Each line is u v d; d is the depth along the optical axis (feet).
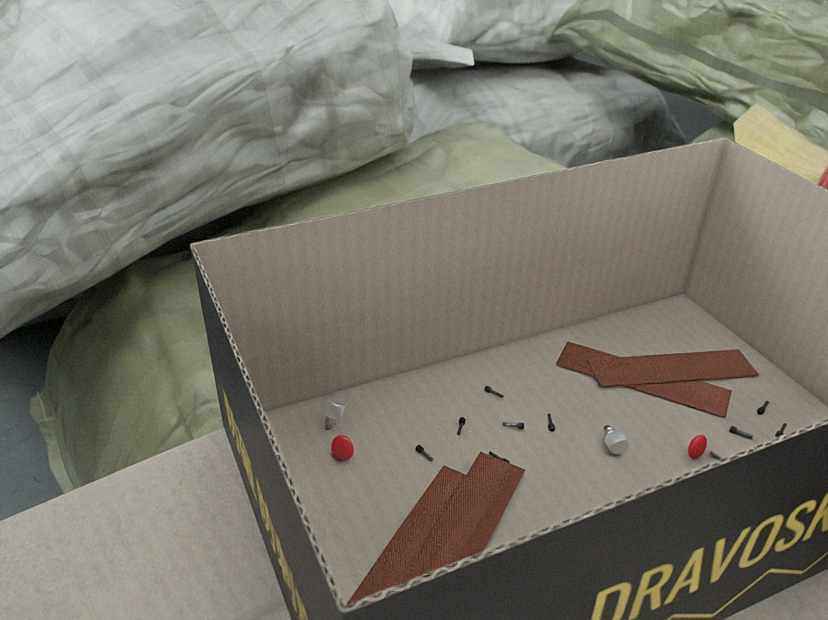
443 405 1.414
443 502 1.222
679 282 1.702
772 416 1.406
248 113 2.938
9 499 3.315
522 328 1.564
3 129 2.605
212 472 1.280
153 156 2.752
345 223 1.238
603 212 1.477
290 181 3.243
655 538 0.835
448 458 1.307
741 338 1.595
